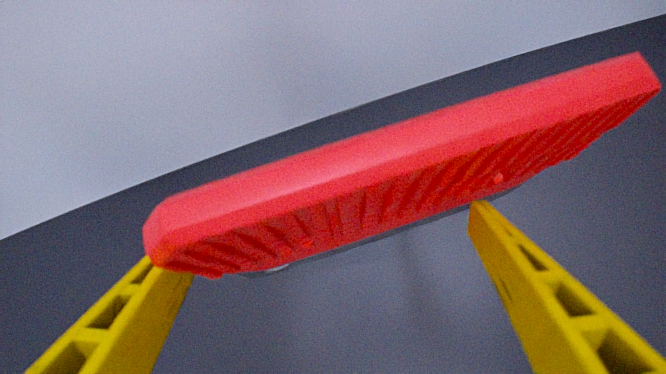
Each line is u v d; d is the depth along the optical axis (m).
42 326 0.309
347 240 0.119
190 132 0.261
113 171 0.280
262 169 0.065
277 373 0.272
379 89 0.289
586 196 0.266
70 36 0.138
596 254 0.256
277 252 0.103
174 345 0.287
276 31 0.184
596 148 0.272
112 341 0.057
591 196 0.265
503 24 0.240
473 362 0.254
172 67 0.185
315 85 0.253
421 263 0.274
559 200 0.268
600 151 0.271
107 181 0.294
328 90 0.265
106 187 0.305
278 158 0.308
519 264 0.071
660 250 0.247
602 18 0.266
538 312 0.061
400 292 0.272
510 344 0.253
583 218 0.263
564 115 0.064
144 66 0.176
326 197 0.063
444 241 0.275
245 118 0.268
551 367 0.056
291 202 0.062
